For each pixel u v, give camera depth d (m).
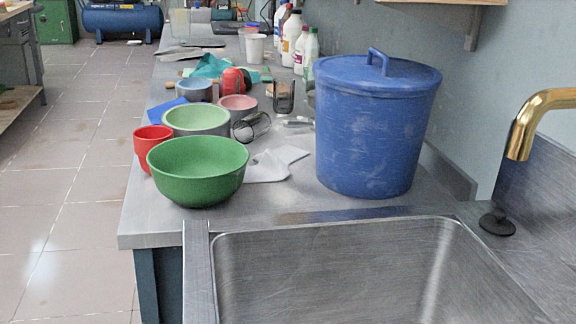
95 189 2.582
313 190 1.012
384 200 0.985
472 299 0.772
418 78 0.928
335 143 0.956
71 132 3.292
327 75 0.909
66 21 5.679
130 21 5.805
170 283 0.958
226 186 0.881
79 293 1.837
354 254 0.819
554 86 0.733
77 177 2.698
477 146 0.944
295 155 1.154
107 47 5.741
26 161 2.855
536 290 0.651
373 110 0.887
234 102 1.412
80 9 6.016
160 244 0.860
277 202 0.960
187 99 1.463
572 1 0.689
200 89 1.455
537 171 0.760
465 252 0.792
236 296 0.805
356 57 1.072
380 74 0.943
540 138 0.750
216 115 1.213
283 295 0.824
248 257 0.779
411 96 0.876
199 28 2.701
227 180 0.874
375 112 0.888
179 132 1.060
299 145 1.229
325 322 0.868
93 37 6.189
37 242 2.123
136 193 0.969
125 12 5.780
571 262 0.696
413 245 0.837
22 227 2.224
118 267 1.991
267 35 2.517
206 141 1.016
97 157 2.946
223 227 0.763
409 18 1.209
